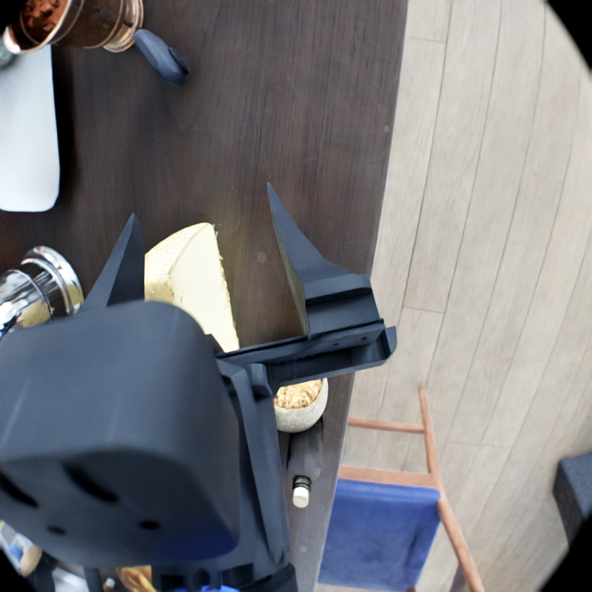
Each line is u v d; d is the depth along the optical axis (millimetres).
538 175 903
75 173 326
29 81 289
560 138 855
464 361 1144
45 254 353
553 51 777
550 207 926
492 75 837
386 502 797
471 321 1090
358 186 291
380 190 290
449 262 1036
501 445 1244
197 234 287
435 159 940
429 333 1128
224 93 280
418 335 1136
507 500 1342
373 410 1271
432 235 1016
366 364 139
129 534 54
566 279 989
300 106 276
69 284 359
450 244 1016
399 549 845
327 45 256
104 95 294
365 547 857
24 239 363
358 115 271
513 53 806
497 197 946
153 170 313
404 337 1147
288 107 277
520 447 1235
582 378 1094
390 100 264
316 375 139
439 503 778
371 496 802
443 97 880
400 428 1014
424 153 940
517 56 806
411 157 949
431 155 938
